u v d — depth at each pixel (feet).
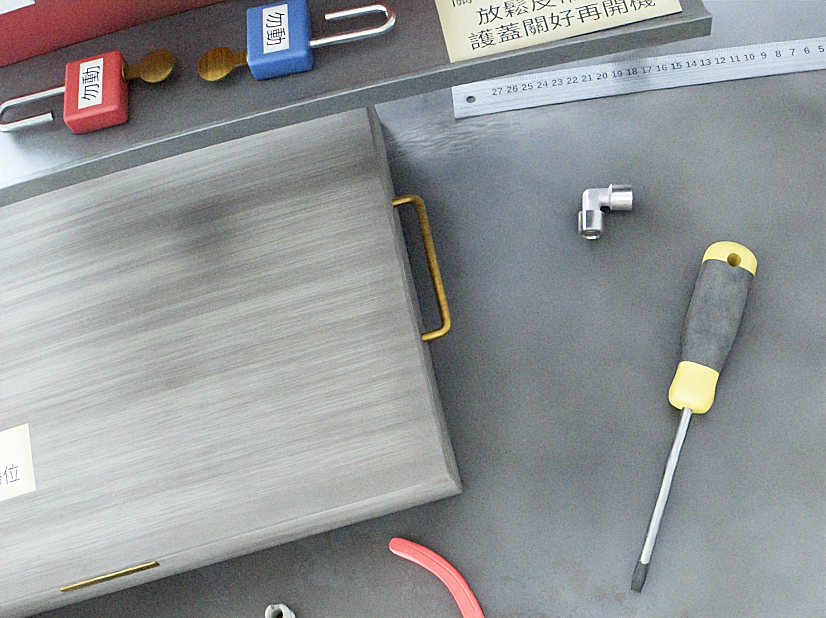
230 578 2.202
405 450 2.093
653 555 2.308
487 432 2.340
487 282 2.428
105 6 1.950
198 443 2.053
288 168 2.221
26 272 2.103
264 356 2.112
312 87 2.026
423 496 2.237
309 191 2.212
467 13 2.094
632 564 2.299
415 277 2.414
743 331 2.456
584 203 2.456
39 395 2.040
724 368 2.430
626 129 2.560
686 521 2.333
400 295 2.173
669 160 2.549
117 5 1.960
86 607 2.150
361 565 2.240
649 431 2.376
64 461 2.013
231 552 2.175
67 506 1.991
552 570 2.278
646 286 2.462
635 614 2.272
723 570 2.314
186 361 2.092
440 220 2.455
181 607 2.174
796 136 2.598
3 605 1.933
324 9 2.075
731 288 2.369
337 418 2.095
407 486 2.076
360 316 2.153
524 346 2.398
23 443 2.010
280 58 1.976
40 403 2.037
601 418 2.373
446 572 2.224
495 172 2.499
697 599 2.293
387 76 2.047
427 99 2.532
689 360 2.337
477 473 2.315
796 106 2.620
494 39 2.084
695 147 2.564
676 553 2.314
